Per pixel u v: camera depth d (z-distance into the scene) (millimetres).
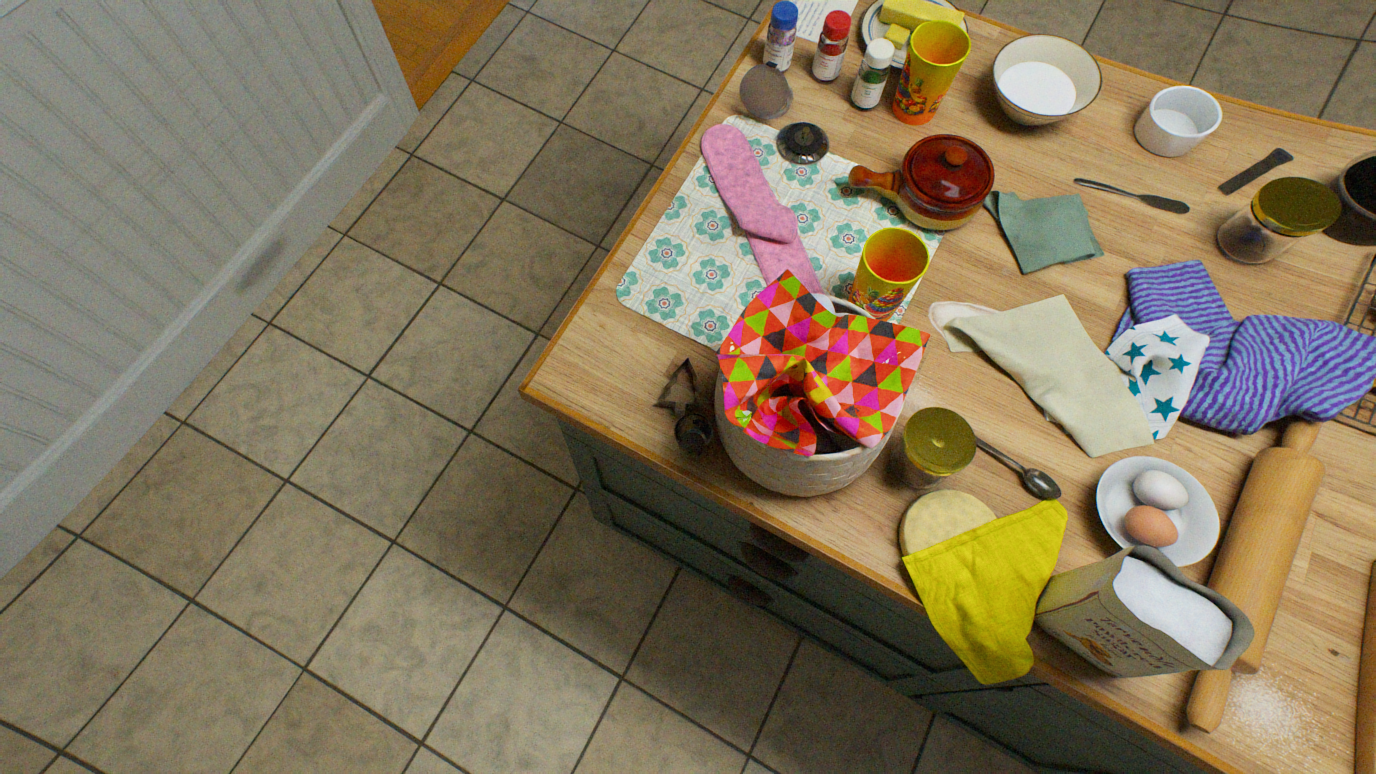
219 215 1903
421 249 2205
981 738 1617
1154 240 1143
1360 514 995
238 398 2032
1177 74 2432
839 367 932
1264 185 1069
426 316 2124
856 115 1232
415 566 1868
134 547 1889
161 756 1724
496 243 2213
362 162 2243
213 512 1920
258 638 1810
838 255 1133
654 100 2410
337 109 2086
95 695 1772
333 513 1919
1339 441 1029
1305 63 2433
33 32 1435
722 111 1236
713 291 1111
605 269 1126
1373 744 887
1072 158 1198
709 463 1015
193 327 1973
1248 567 917
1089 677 919
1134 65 2448
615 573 1861
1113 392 1042
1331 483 1008
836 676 1776
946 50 1168
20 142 1484
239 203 1939
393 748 1723
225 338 2083
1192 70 2436
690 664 1783
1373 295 1087
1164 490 952
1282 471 960
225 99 1782
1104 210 1163
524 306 2137
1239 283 1115
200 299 1960
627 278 1119
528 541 1890
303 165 2069
